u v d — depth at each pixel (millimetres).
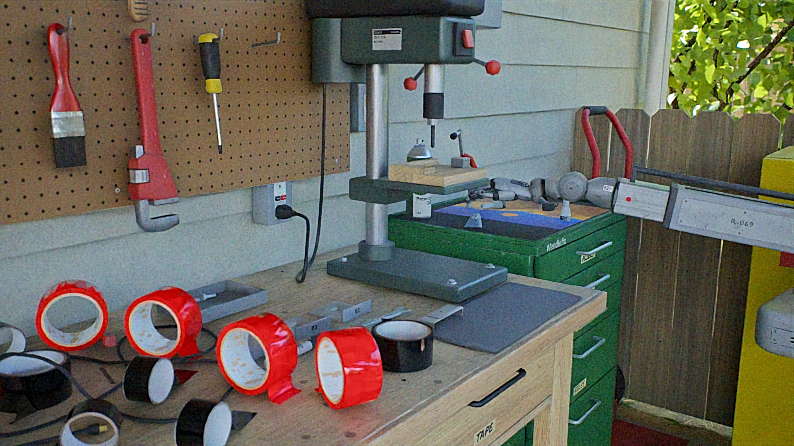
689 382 2816
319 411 924
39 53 1106
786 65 4278
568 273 1786
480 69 2293
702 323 2752
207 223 1489
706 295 2728
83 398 955
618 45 3223
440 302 1368
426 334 1064
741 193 2603
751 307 2122
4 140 1081
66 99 1099
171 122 1310
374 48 1424
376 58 1428
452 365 1074
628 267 2887
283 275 1535
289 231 1681
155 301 1064
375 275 1464
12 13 1068
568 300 1373
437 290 1379
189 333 1076
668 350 2847
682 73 4870
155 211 1374
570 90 2863
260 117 1482
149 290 1387
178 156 1332
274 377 946
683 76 4590
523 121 2579
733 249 2648
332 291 1428
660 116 2727
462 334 1181
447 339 1163
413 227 1811
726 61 5187
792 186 2012
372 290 1437
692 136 2669
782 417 2121
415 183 1394
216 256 1513
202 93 1357
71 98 1105
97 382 1004
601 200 1698
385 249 1547
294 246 1697
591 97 3040
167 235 1413
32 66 1100
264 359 1088
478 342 1147
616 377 2832
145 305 1099
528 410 1339
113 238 1320
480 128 2338
